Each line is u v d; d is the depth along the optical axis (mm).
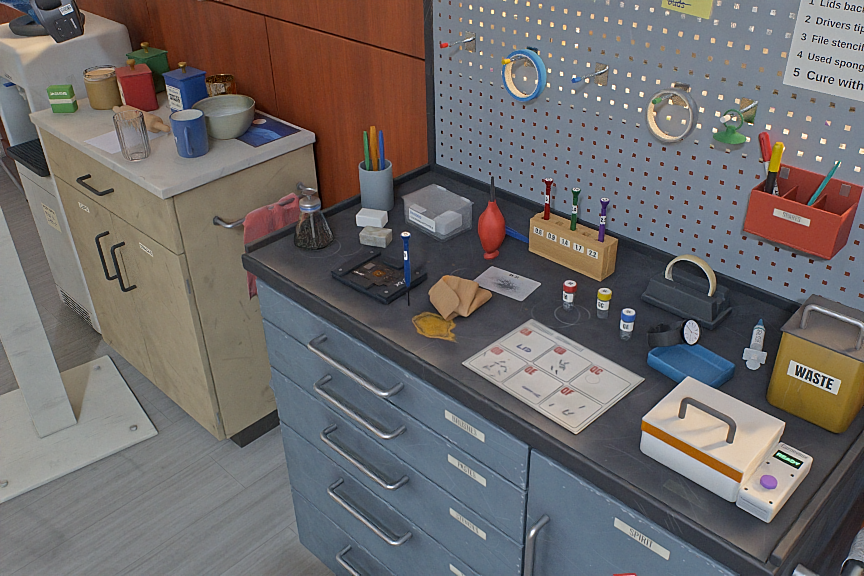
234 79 2008
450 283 1224
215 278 1914
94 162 1948
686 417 937
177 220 1787
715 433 914
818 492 893
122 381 2444
